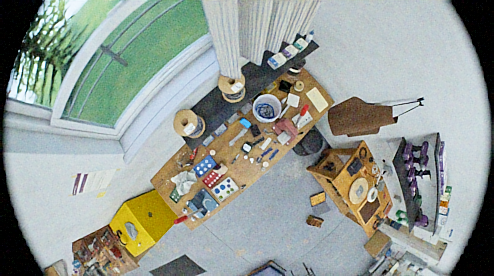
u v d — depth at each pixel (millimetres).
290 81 1182
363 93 836
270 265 1719
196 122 617
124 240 783
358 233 1890
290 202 1970
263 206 1967
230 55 383
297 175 2002
